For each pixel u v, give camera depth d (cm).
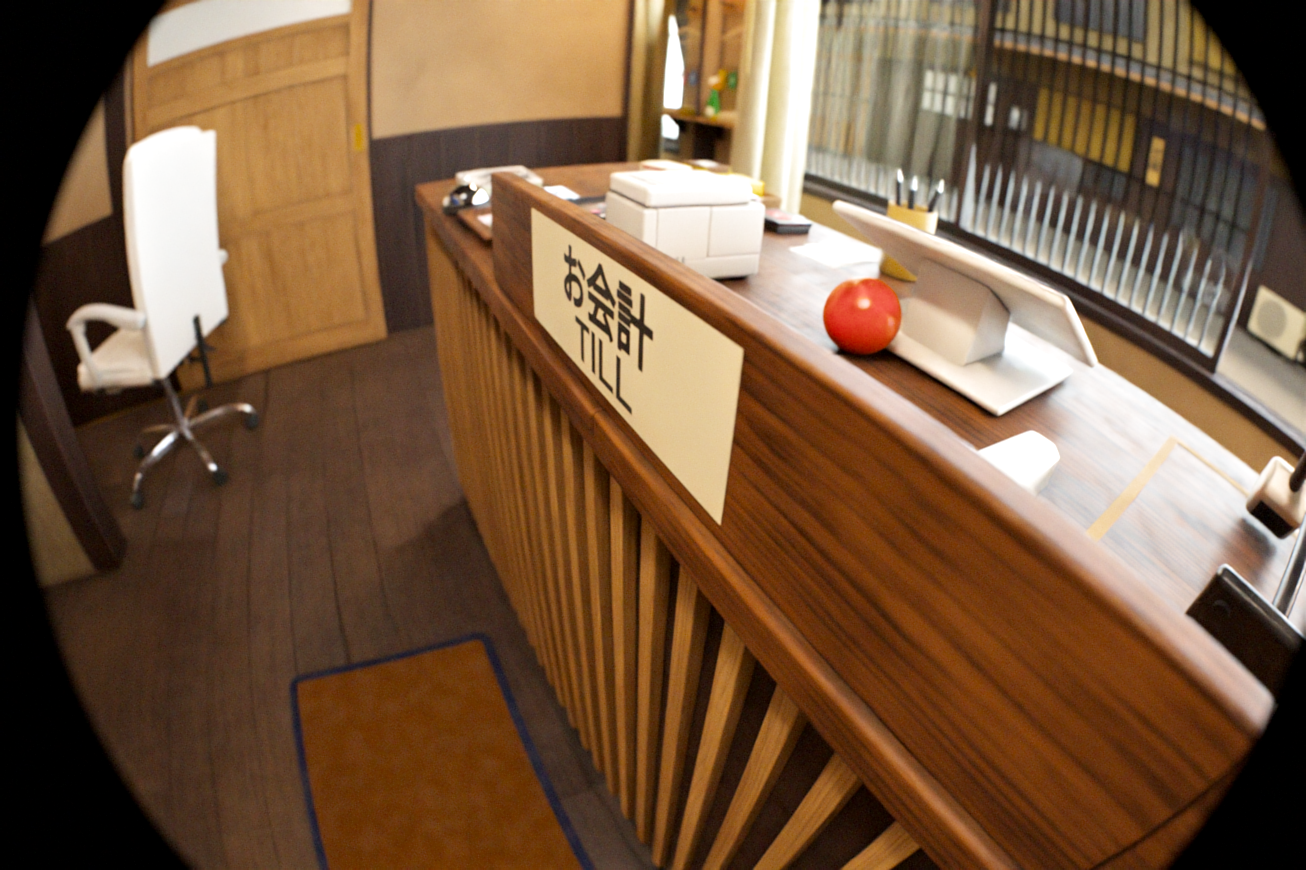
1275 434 92.5
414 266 242.3
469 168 232.7
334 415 194.8
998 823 16.5
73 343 153.3
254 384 210.0
